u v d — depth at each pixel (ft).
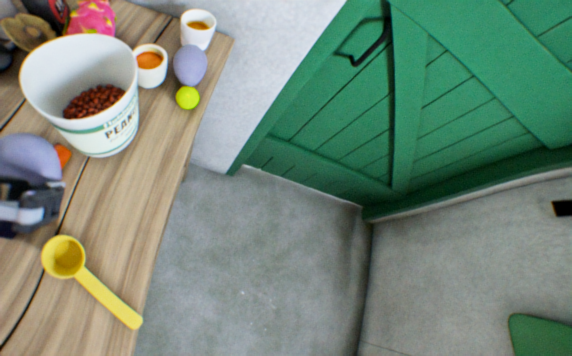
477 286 2.660
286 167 4.077
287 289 4.050
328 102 2.501
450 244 3.291
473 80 1.733
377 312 4.150
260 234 4.147
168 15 1.481
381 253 4.626
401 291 3.848
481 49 1.407
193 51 1.243
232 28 1.595
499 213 2.688
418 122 2.335
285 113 2.811
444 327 2.863
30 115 0.997
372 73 2.017
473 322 2.530
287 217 4.421
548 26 1.268
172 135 1.277
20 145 0.618
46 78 0.811
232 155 3.465
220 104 2.451
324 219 4.700
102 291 0.898
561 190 2.154
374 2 1.305
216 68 1.499
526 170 2.255
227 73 2.030
